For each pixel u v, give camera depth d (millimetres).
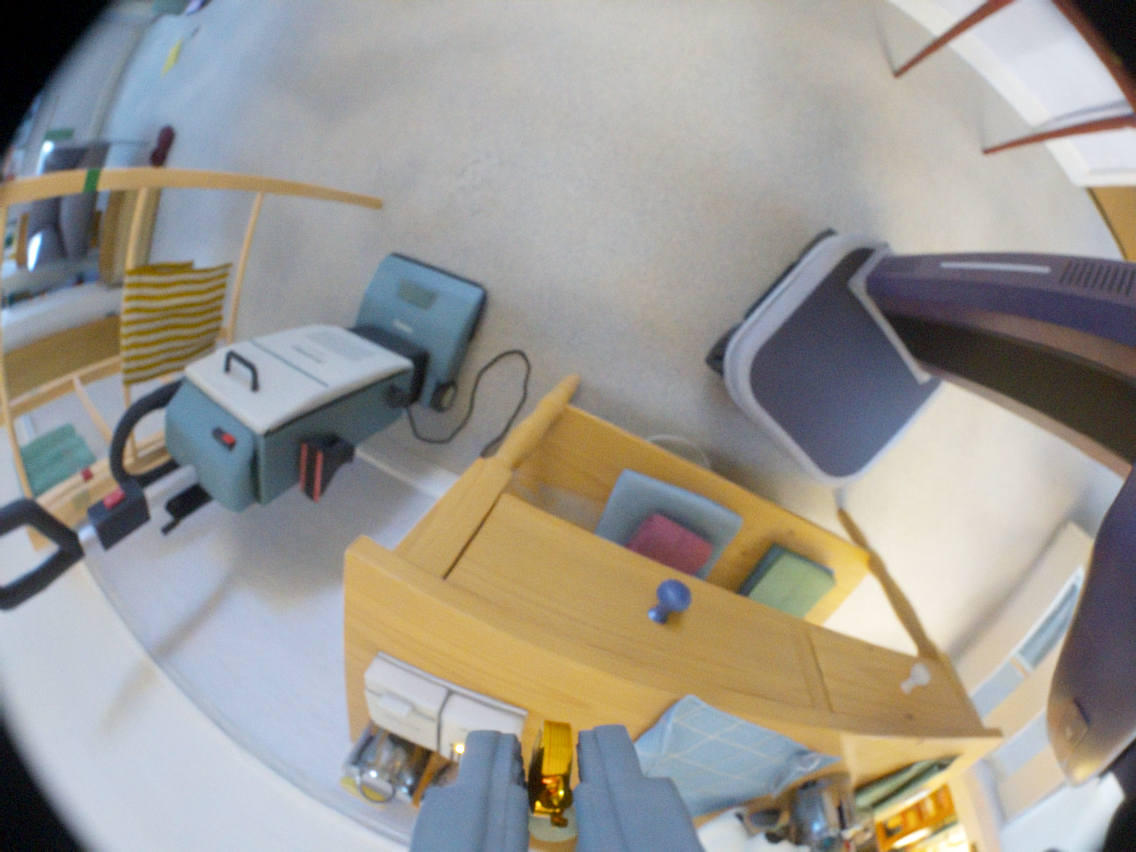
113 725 171
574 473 832
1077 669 63
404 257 919
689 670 319
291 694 444
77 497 300
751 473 1032
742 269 859
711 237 844
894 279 494
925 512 991
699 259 867
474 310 921
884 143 663
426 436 1127
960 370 462
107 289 899
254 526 665
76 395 494
